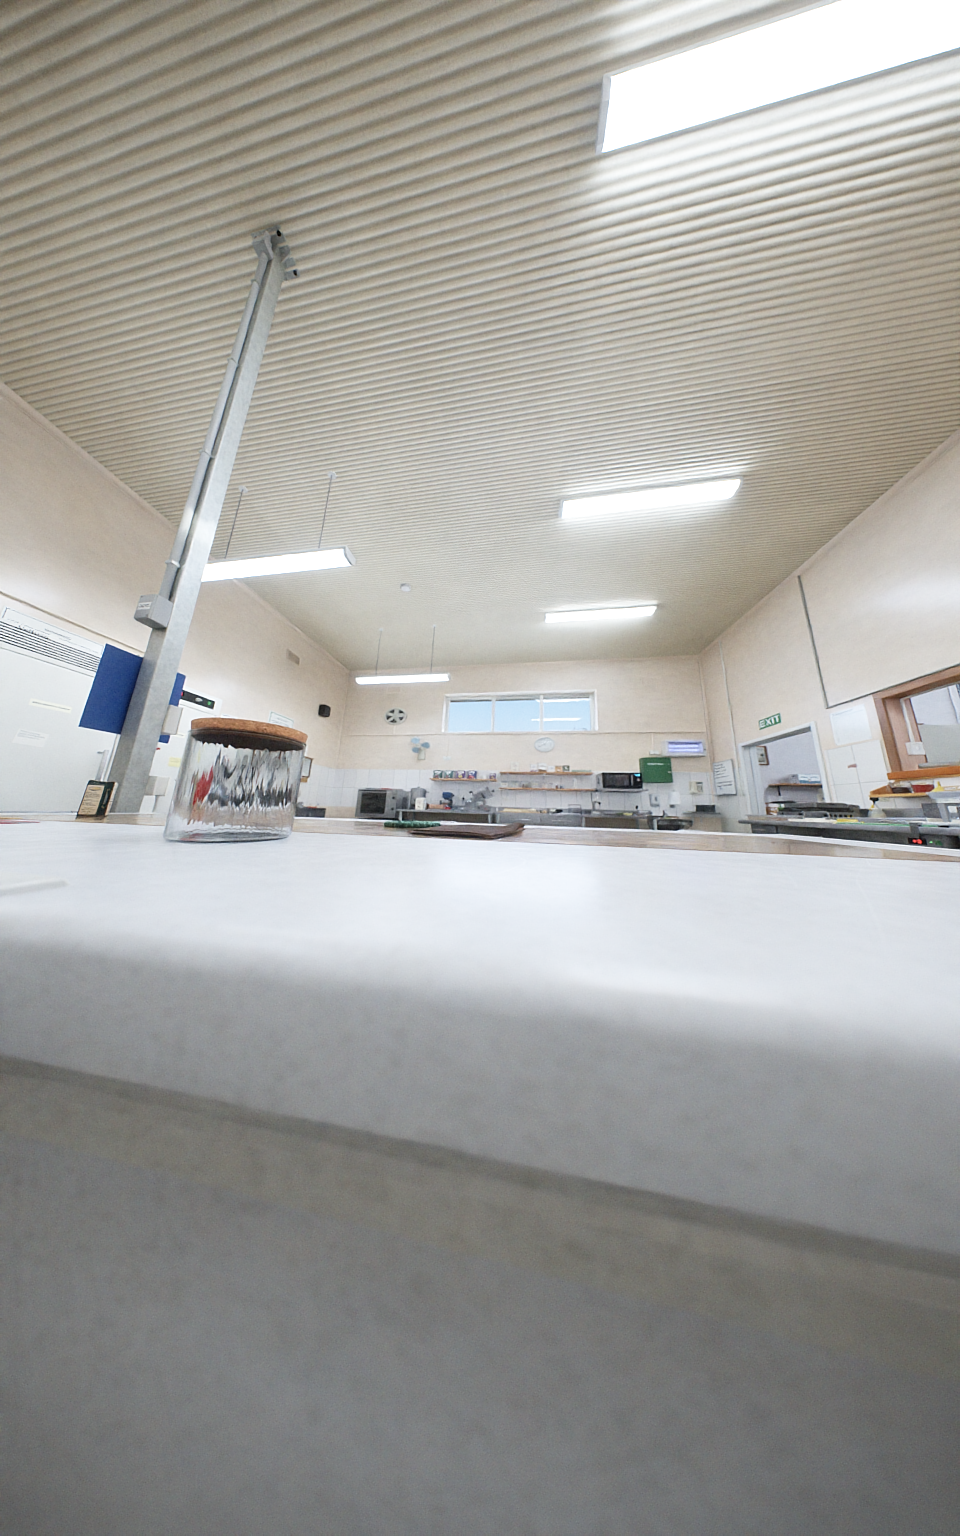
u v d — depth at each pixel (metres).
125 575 2.573
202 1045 0.075
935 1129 0.053
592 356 1.740
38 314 1.649
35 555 2.095
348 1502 0.067
